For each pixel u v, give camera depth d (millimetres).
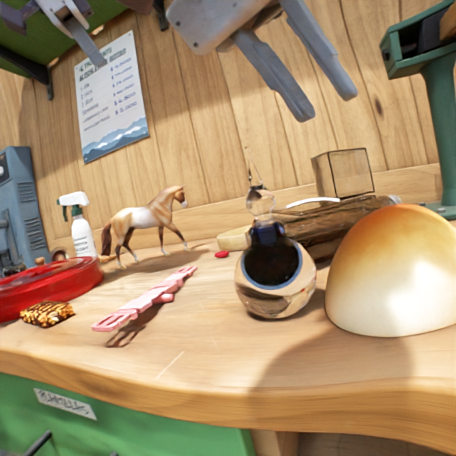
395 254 165
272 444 186
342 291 189
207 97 723
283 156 689
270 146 695
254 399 143
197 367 182
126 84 793
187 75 728
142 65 768
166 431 196
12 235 987
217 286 357
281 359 171
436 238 161
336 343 170
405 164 583
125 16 754
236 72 682
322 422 131
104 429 232
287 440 214
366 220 216
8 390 298
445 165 397
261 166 713
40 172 1016
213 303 303
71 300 413
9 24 354
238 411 149
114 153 858
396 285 155
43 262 649
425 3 501
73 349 232
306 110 179
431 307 142
